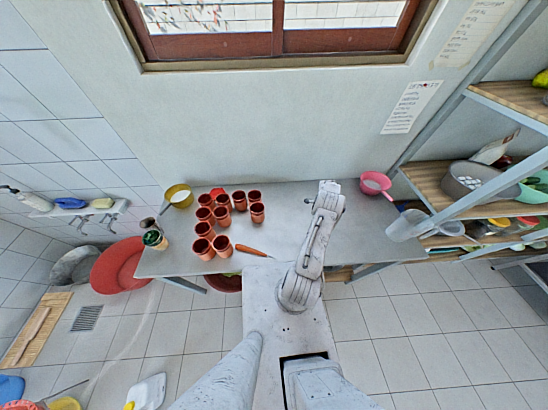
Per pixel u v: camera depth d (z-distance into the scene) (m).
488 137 0.863
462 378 1.074
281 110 0.684
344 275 1.332
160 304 1.348
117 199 1.071
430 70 0.601
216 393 0.088
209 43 0.546
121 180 0.950
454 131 0.820
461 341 1.186
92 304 1.354
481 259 1.538
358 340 1.196
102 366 1.129
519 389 1.042
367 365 1.116
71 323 1.278
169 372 1.107
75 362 1.142
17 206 1.082
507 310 1.295
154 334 1.231
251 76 0.582
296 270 0.368
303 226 0.839
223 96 0.628
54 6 0.431
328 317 1.281
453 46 0.547
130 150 0.794
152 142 0.767
